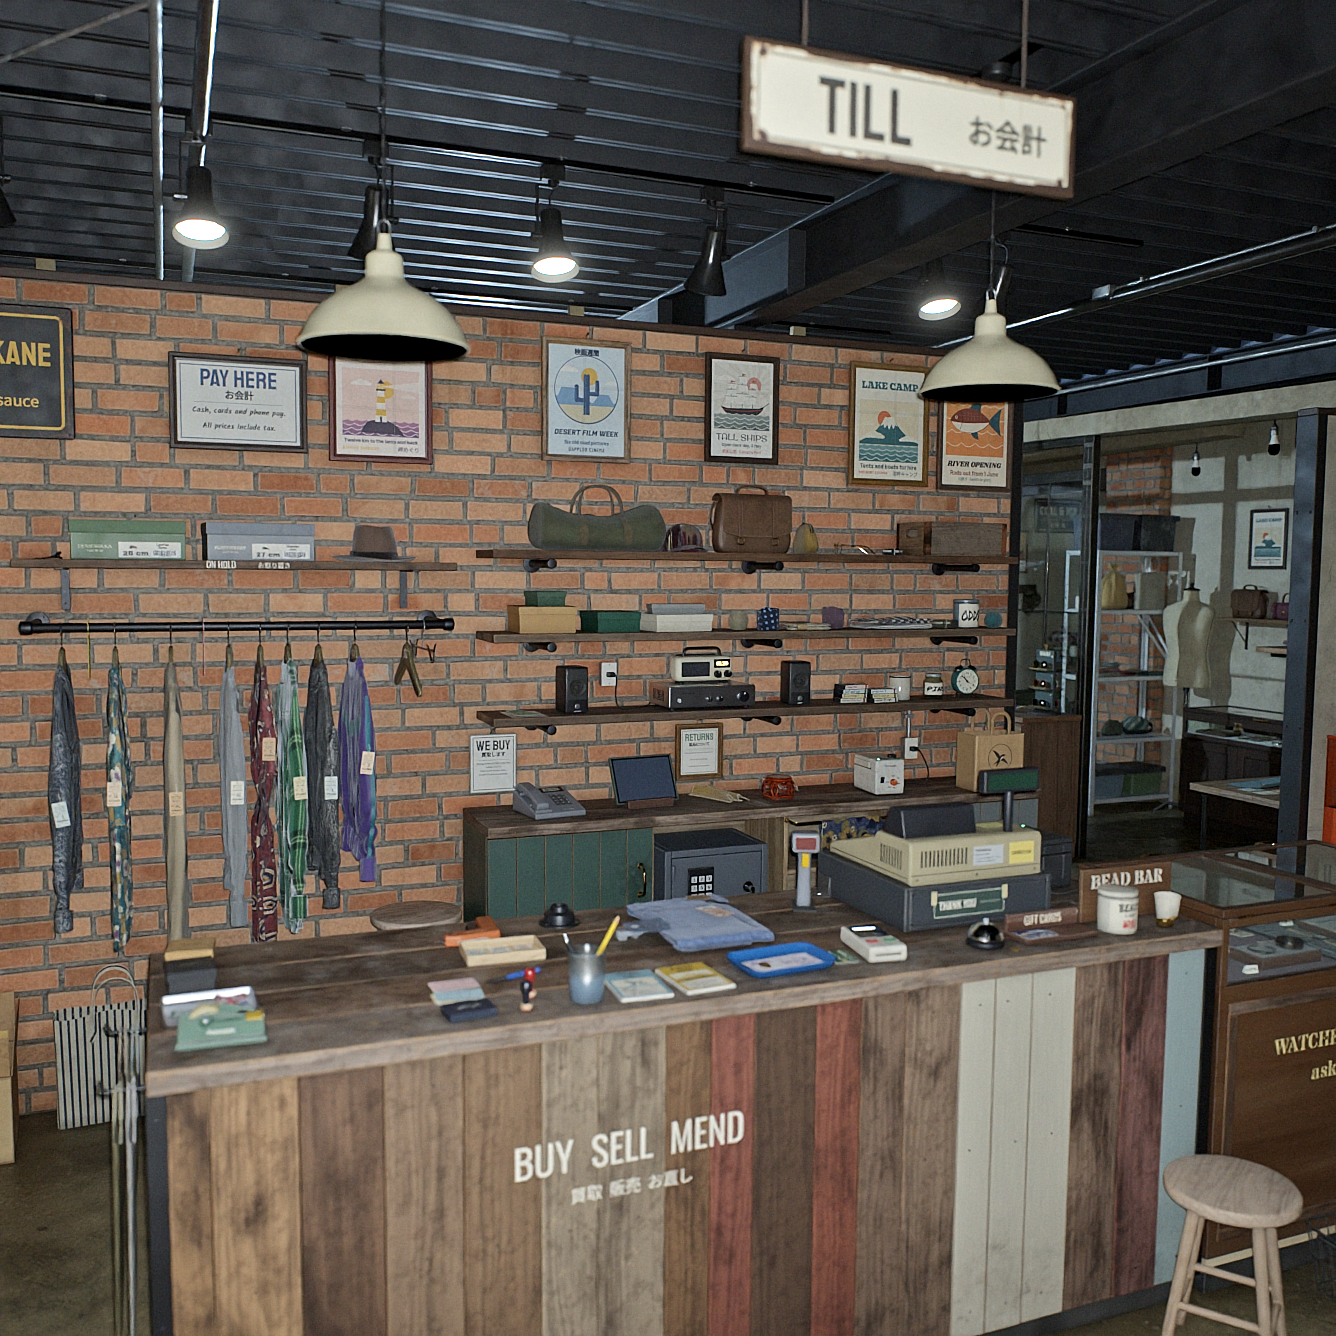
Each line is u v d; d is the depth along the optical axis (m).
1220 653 8.861
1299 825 5.199
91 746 3.882
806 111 1.844
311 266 4.815
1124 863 3.365
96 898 3.924
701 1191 2.419
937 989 2.594
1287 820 5.247
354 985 2.430
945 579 5.032
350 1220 2.159
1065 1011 2.728
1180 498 9.179
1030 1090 2.708
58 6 2.664
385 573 4.191
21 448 3.745
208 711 4.016
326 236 4.432
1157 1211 2.882
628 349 4.423
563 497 4.402
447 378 4.212
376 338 2.505
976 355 2.787
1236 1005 2.916
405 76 2.955
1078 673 7.531
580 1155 2.316
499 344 4.282
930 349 4.921
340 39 2.731
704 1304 2.441
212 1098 2.058
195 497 3.943
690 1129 2.396
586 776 4.525
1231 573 8.753
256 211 4.150
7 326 3.699
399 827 4.271
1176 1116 2.881
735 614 4.520
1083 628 7.481
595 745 4.523
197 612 3.972
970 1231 2.675
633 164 3.600
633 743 4.577
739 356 4.588
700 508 4.613
